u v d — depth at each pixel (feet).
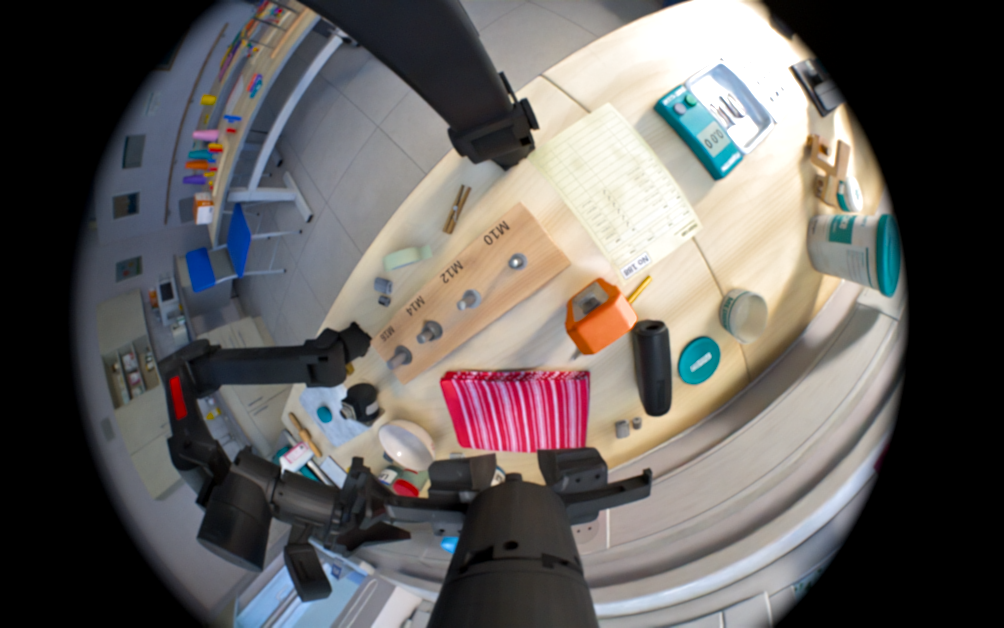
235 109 1.523
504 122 0.498
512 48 2.431
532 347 1.166
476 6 2.122
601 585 0.600
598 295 0.753
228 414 3.866
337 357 1.116
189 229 5.450
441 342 1.210
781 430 0.453
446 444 1.546
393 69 0.271
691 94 0.507
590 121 0.780
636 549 0.621
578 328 0.655
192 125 2.521
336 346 1.145
